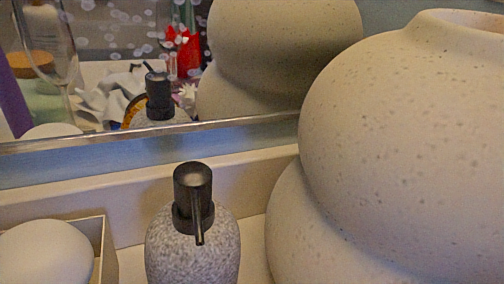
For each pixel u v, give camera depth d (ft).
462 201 0.462
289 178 0.897
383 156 0.515
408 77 0.531
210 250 0.749
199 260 0.736
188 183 0.674
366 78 0.579
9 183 0.861
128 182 0.945
